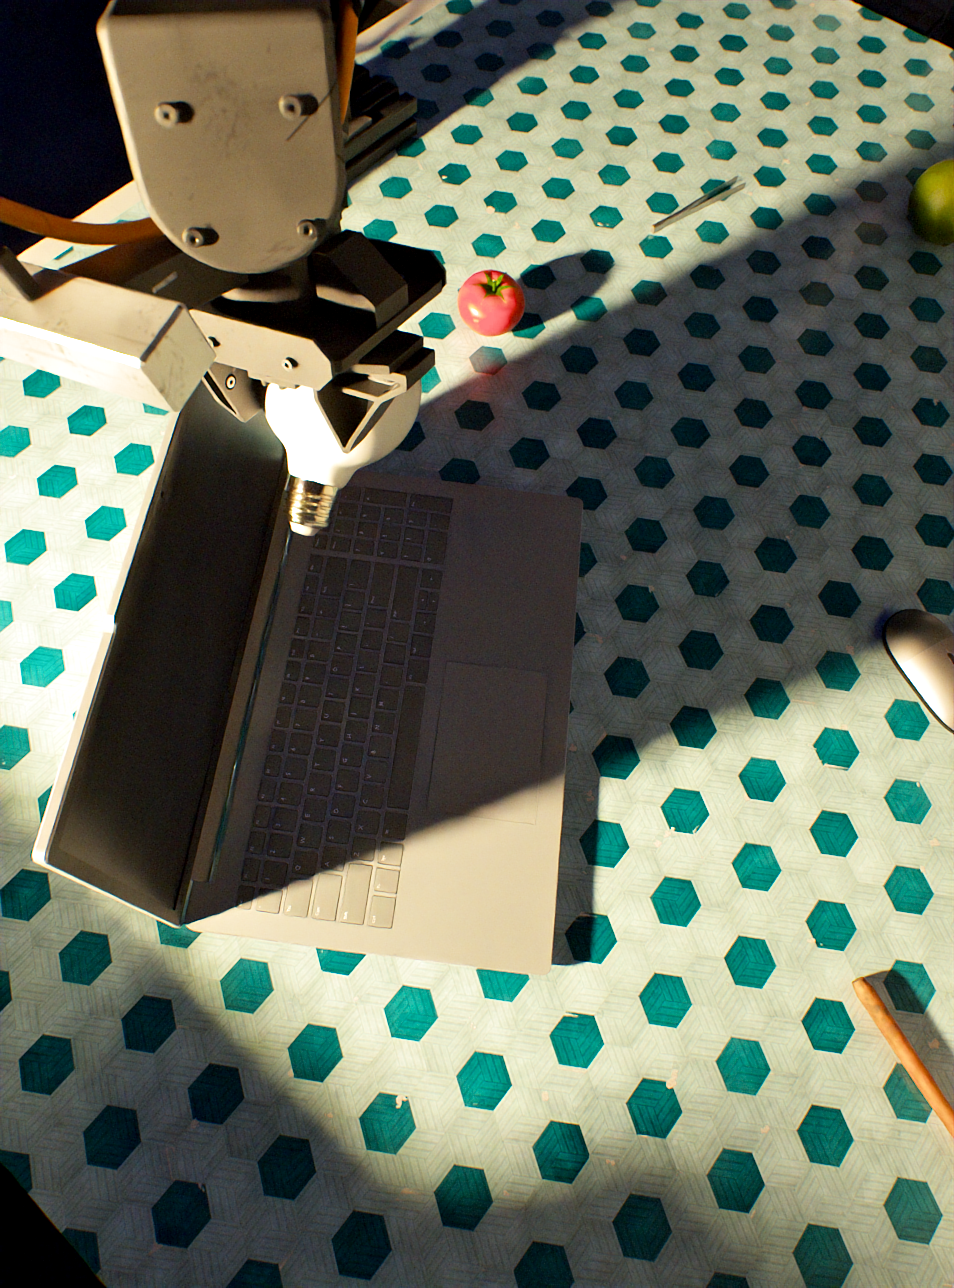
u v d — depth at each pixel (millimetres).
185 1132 522
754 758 637
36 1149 515
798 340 812
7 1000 549
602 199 882
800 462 752
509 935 565
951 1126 532
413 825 592
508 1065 545
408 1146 524
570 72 968
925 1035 561
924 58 1005
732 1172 524
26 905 573
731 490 737
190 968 561
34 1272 1064
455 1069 543
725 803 622
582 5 1022
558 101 946
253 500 613
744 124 942
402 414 424
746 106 955
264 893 569
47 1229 1083
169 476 441
